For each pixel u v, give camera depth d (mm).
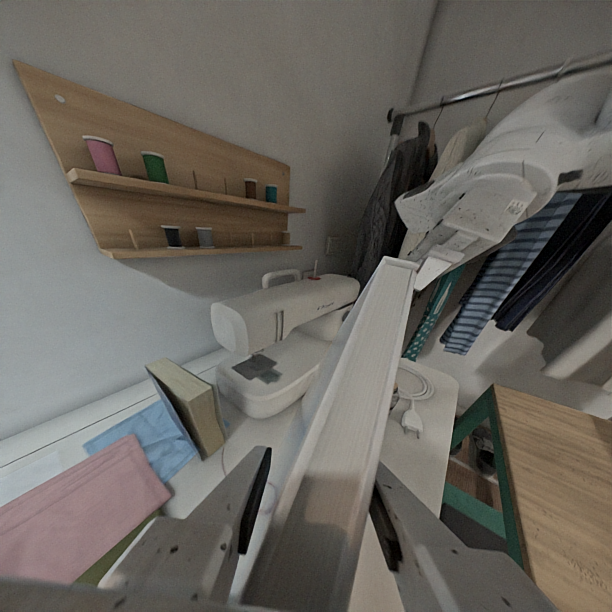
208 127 345
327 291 410
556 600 204
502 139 176
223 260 472
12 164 227
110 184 251
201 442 288
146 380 455
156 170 280
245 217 456
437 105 540
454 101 521
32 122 226
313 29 404
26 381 311
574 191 200
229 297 530
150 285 381
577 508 276
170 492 267
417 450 335
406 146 460
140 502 251
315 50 425
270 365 412
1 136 216
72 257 292
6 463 289
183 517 245
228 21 308
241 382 364
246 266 529
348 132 599
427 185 221
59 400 352
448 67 688
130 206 307
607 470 325
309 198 595
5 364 287
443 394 458
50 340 311
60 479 273
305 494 51
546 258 480
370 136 685
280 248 499
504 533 604
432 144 596
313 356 450
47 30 210
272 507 55
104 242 302
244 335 288
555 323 659
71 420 355
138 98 275
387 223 536
